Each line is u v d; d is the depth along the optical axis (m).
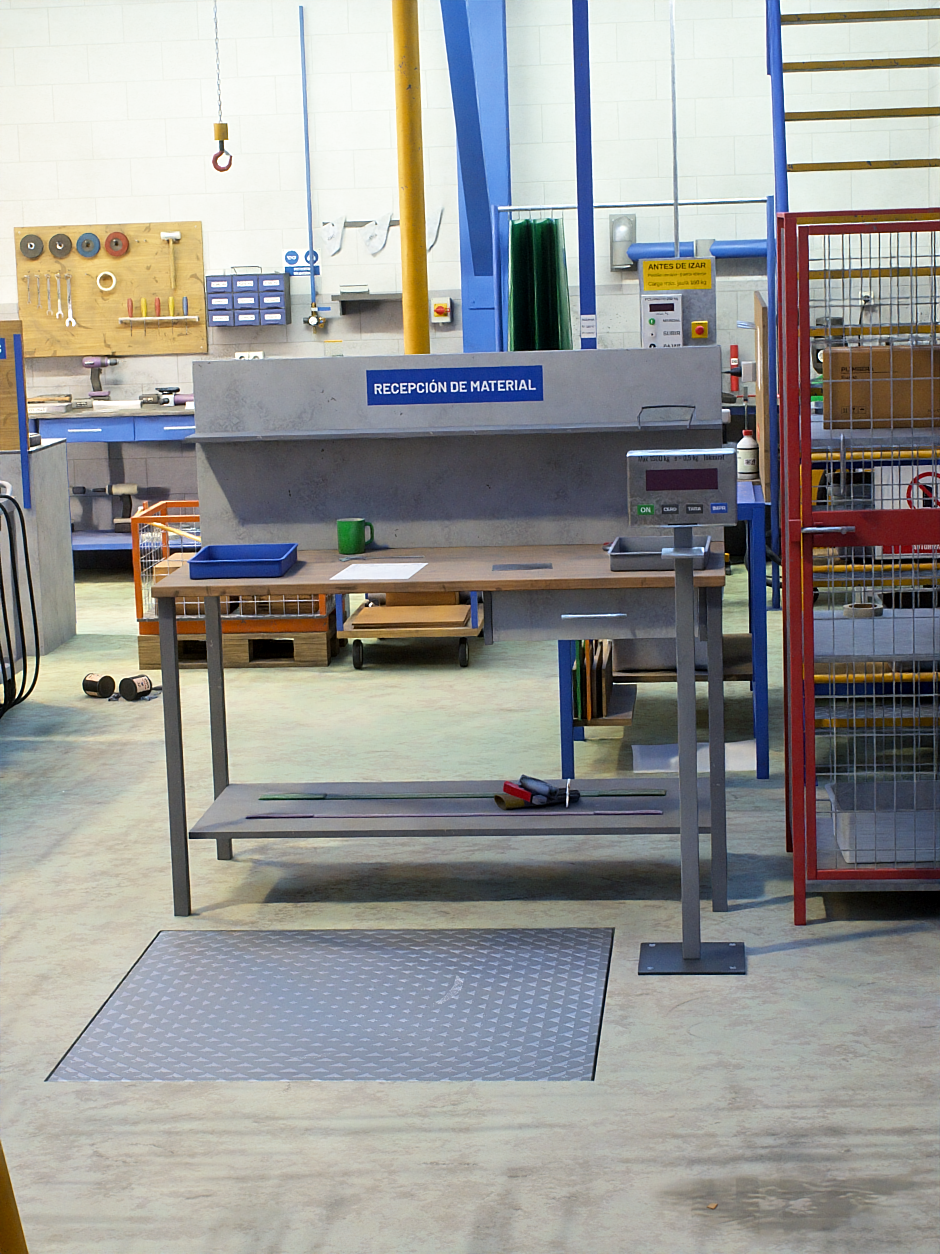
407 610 10.889
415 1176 4.990
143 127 13.710
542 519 7.327
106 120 13.722
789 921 6.682
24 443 11.115
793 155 13.418
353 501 7.370
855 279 13.488
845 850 6.609
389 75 13.546
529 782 7.088
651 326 11.467
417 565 6.992
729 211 13.493
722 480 6.126
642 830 6.827
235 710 9.851
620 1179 4.938
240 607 10.791
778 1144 5.095
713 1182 4.907
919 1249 4.560
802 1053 5.637
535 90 13.488
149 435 13.278
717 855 6.767
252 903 7.039
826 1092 5.384
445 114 13.551
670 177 13.494
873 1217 4.711
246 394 7.350
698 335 11.473
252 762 8.887
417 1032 5.873
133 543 10.745
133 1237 4.735
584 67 11.351
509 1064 5.630
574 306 13.647
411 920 6.814
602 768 8.601
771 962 6.325
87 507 14.065
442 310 13.607
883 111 9.919
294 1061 5.699
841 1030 5.785
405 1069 5.620
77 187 13.793
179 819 6.889
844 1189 4.850
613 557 6.738
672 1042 5.742
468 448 7.315
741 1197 4.824
